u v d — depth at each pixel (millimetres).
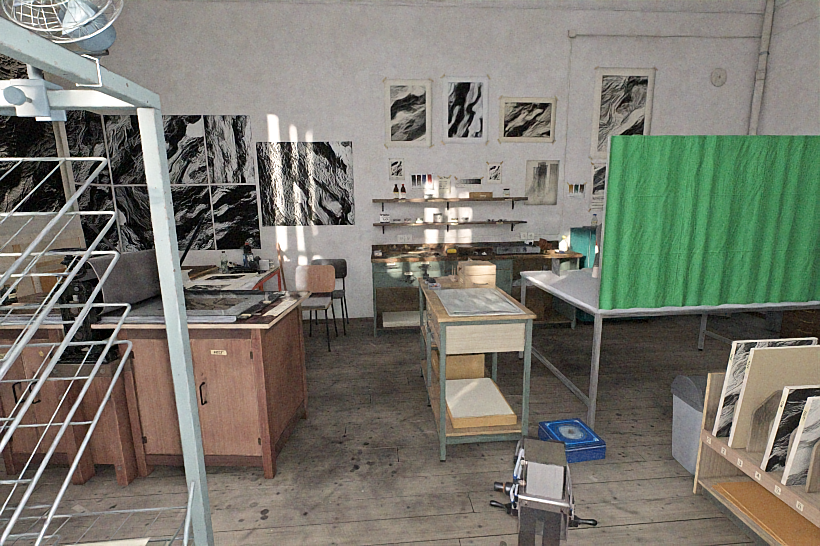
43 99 655
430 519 1901
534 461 1292
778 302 2469
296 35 4399
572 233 4969
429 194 4622
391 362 3764
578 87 4742
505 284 4469
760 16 4761
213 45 4352
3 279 475
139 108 677
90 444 2219
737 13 4734
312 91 4516
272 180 4653
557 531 1433
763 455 1776
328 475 2219
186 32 4308
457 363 2986
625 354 3875
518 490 1362
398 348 4121
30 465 2343
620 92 4790
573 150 4873
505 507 1395
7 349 2130
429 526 1861
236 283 3761
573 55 4671
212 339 2070
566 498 1286
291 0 4321
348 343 4290
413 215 4861
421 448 2449
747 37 4777
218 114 4481
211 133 4510
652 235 2317
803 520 1737
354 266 4916
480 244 4630
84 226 4087
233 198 4655
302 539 1799
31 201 3468
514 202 4931
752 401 1769
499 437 2319
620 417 2762
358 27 4434
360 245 4875
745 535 1786
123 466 2137
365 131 4640
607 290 2350
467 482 2148
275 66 4439
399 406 2954
